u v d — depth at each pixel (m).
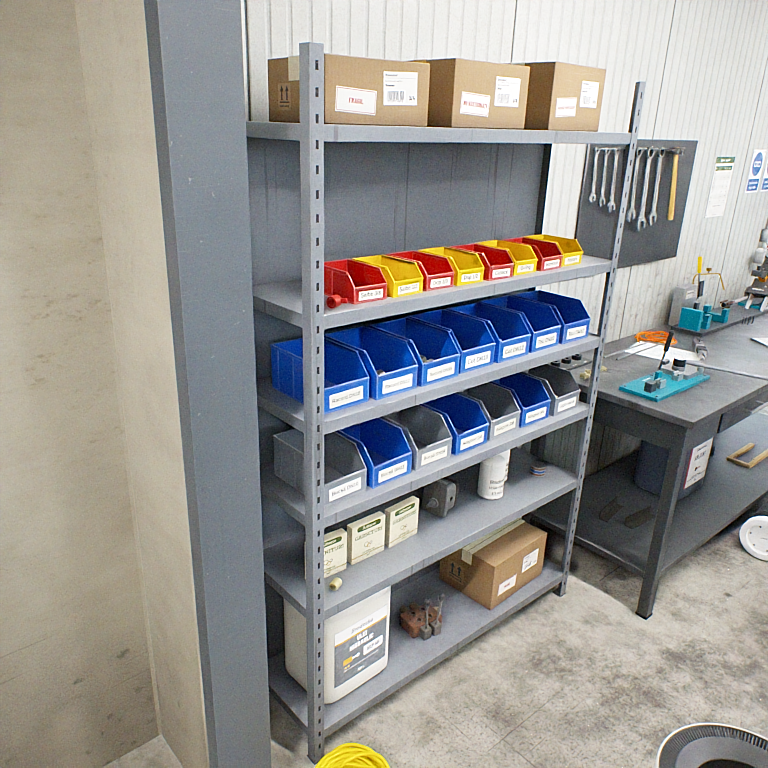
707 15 2.938
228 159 1.276
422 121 1.635
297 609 1.910
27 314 1.504
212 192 1.275
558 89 1.920
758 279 2.750
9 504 1.603
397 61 1.541
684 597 2.825
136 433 1.678
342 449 1.929
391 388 1.820
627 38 2.619
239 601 1.628
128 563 1.863
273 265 1.837
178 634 1.774
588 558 3.062
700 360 2.961
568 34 2.391
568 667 2.439
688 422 2.341
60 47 1.393
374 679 2.216
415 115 1.618
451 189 2.190
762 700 2.323
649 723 2.219
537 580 2.726
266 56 1.688
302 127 1.403
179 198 1.237
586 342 2.347
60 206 1.482
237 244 1.341
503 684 2.356
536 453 2.929
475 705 2.267
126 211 1.417
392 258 1.849
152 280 1.392
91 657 1.875
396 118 1.587
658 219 3.158
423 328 2.054
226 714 1.713
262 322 1.869
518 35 2.233
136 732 2.057
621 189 2.249
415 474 1.984
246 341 1.422
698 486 3.256
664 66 2.840
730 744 1.014
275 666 2.256
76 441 1.664
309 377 1.593
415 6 1.934
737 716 2.256
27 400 1.559
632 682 2.382
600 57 2.546
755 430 3.950
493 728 2.182
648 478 3.217
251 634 1.687
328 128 1.417
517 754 2.095
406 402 1.831
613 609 2.742
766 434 3.902
